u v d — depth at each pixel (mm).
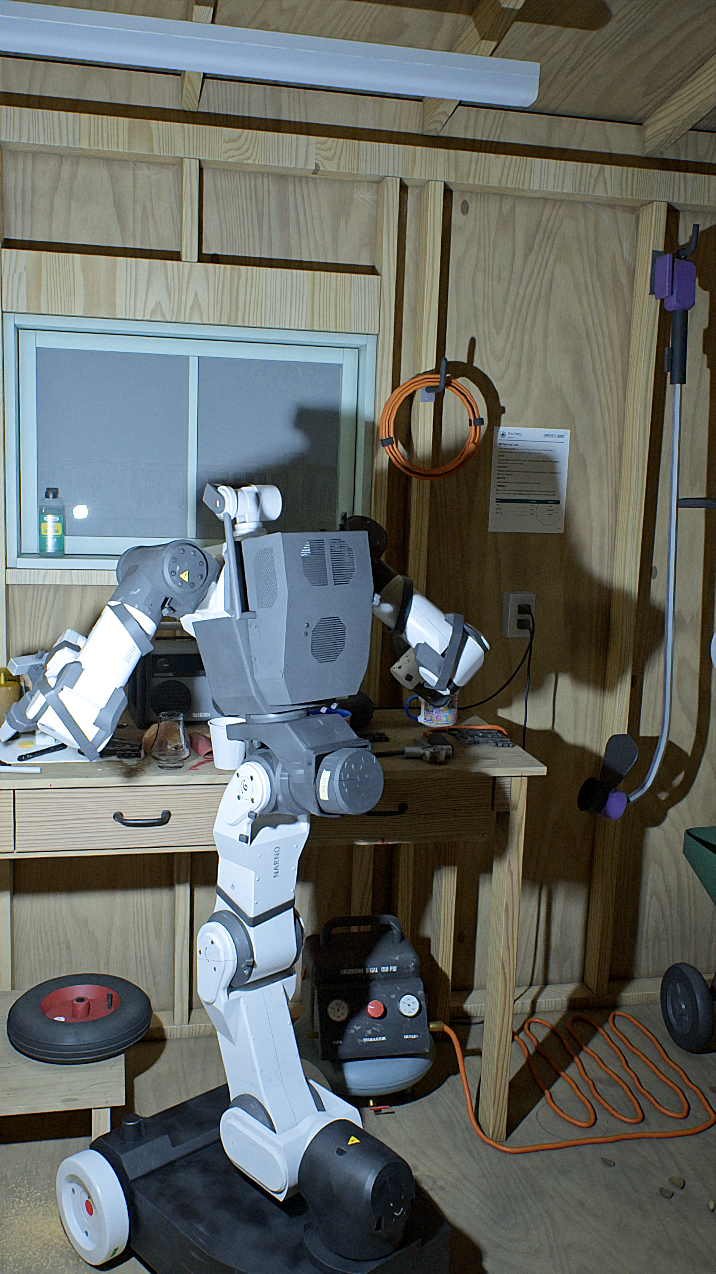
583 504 3074
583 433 3041
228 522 1877
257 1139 2030
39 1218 2273
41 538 2739
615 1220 2330
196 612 1945
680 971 3013
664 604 3174
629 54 2598
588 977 3281
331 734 1953
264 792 1960
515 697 3126
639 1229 2305
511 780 2444
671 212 2991
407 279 2874
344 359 2889
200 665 2635
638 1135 2613
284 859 2093
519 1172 2477
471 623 3063
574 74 2692
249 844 2024
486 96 2148
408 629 2131
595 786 2984
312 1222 2009
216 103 2709
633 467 3000
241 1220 2037
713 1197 2415
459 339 2927
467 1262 2192
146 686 2613
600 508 3087
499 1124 2578
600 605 3134
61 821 2250
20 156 2637
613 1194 2413
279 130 2749
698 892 3353
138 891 2990
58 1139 2535
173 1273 2036
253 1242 1981
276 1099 2097
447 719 2724
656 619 3177
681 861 3323
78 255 2617
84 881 2955
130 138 2599
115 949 3003
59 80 2628
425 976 3209
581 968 3311
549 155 2898
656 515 3125
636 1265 2201
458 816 2430
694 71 2676
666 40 2536
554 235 2935
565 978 3306
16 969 2955
